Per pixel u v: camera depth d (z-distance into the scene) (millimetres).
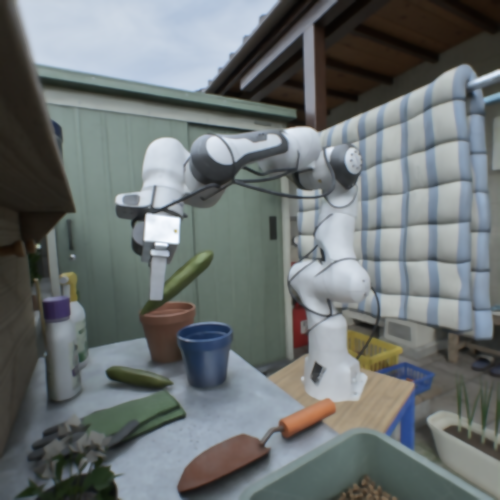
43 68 1428
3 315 568
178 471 446
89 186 1612
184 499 399
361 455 366
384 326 3023
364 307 1290
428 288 1054
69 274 787
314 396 877
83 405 631
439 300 1016
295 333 2829
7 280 619
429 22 2271
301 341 2864
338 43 2491
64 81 1478
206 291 1982
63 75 1467
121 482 430
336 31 2049
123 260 1711
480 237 960
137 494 409
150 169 611
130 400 643
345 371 860
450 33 2414
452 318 979
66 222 1572
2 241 607
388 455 348
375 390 904
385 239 1159
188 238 1879
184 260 1875
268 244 2185
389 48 2589
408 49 2521
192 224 1887
